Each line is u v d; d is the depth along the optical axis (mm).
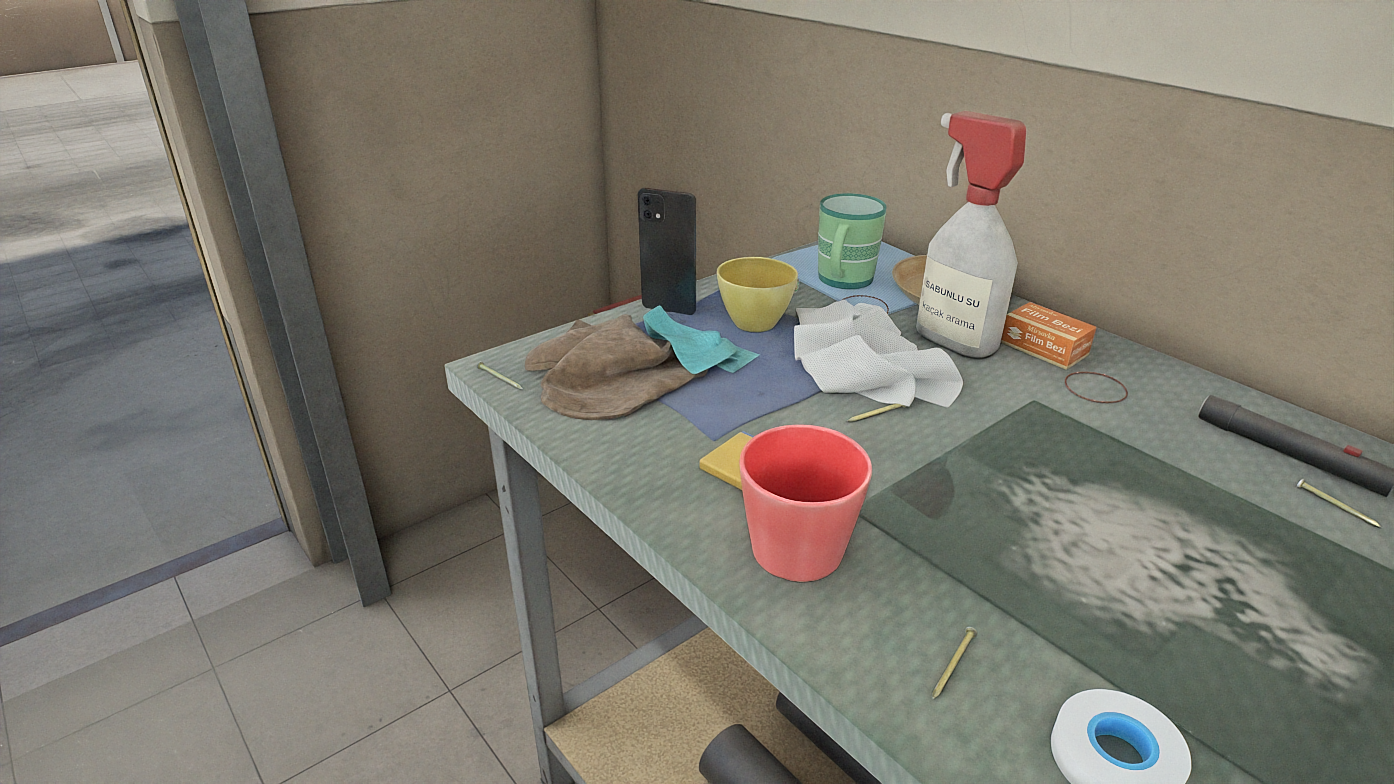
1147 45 956
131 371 2557
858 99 1297
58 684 1578
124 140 4701
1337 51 822
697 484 819
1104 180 1047
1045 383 985
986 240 962
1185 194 978
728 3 1440
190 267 3221
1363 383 900
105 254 3325
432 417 1891
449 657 1651
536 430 893
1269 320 953
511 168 1763
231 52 1202
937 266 1014
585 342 968
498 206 1780
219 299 1628
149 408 2385
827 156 1384
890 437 889
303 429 1689
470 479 2032
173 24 1291
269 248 1347
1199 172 959
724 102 1530
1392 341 867
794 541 671
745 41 1439
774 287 1026
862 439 885
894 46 1216
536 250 1885
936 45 1164
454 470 1991
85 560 1862
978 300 988
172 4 1280
